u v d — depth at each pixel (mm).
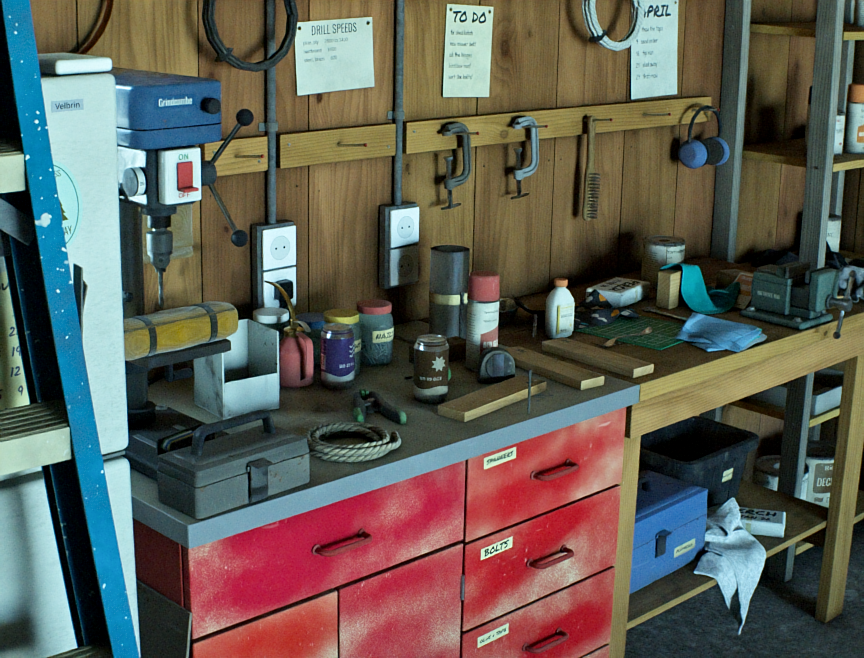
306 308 2999
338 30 2894
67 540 1664
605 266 3691
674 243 3547
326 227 2990
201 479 2071
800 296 3254
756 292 3319
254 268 2859
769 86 4066
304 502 2216
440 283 3004
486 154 3285
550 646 2747
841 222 4419
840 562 3748
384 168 3071
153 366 2208
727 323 3137
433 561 2500
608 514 2848
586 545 2818
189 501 2086
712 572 3375
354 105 2972
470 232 3304
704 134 3883
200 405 2593
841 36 3616
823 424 4601
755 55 3983
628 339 3096
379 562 2402
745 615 3449
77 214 1736
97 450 1600
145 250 2587
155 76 2248
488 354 2756
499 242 3381
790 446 3930
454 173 3225
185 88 2143
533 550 2698
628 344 3070
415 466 2378
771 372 3188
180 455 2113
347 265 3055
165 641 2176
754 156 3894
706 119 3839
